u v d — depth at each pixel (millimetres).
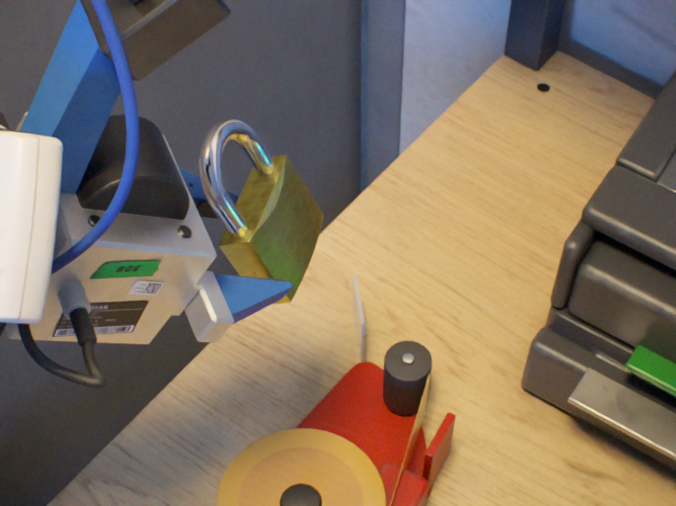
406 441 738
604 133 908
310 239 540
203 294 467
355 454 677
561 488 718
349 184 1380
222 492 663
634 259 657
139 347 1161
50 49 810
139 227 433
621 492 715
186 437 747
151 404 763
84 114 388
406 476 677
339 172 1338
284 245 518
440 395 763
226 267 1228
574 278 674
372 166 1350
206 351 788
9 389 999
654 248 632
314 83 1172
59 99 386
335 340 792
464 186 876
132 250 424
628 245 644
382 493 660
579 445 737
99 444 1198
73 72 378
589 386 690
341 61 1195
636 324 658
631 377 693
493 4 1022
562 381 718
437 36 1106
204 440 745
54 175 355
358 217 859
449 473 727
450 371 774
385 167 1329
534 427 746
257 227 501
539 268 826
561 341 711
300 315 805
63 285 424
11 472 1076
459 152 897
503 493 717
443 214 859
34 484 1125
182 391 768
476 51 1083
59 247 409
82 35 374
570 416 750
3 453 1046
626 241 641
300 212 534
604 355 701
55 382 1059
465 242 842
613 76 983
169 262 440
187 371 778
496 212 859
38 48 799
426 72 1157
